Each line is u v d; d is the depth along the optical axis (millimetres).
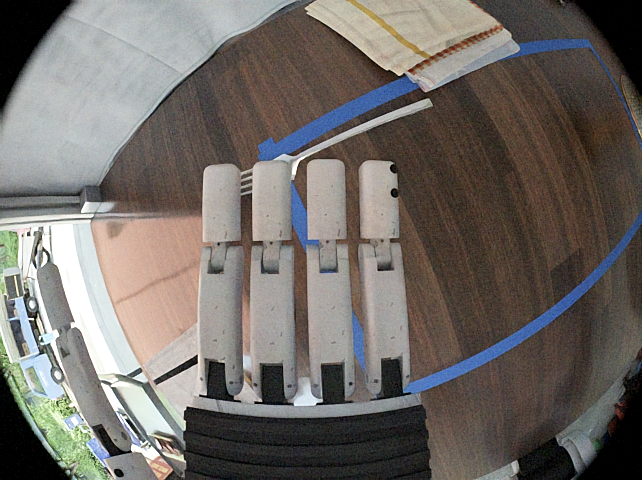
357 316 217
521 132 164
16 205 132
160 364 296
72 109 145
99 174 290
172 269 266
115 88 176
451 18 149
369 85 196
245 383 254
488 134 174
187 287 262
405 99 190
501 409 186
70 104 135
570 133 144
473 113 175
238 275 84
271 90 217
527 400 176
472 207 186
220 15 177
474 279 190
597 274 146
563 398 158
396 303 79
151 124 262
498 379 187
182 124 247
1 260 2786
